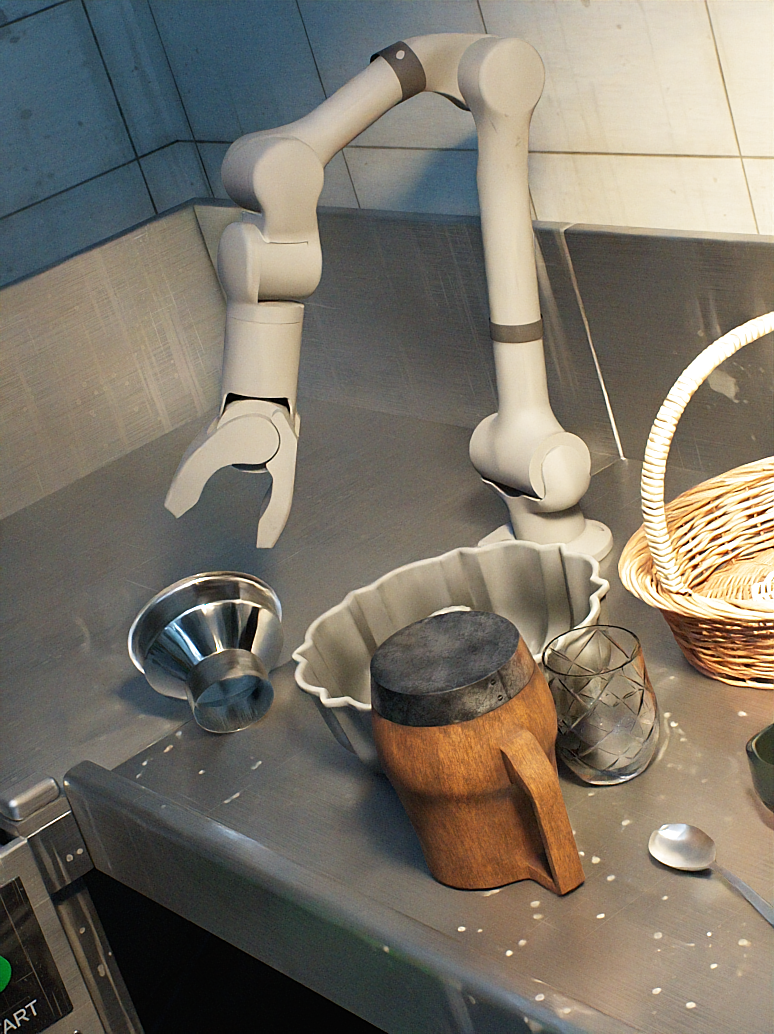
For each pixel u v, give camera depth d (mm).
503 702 1500
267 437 1837
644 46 1949
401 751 1516
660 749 1675
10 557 2443
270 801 1772
